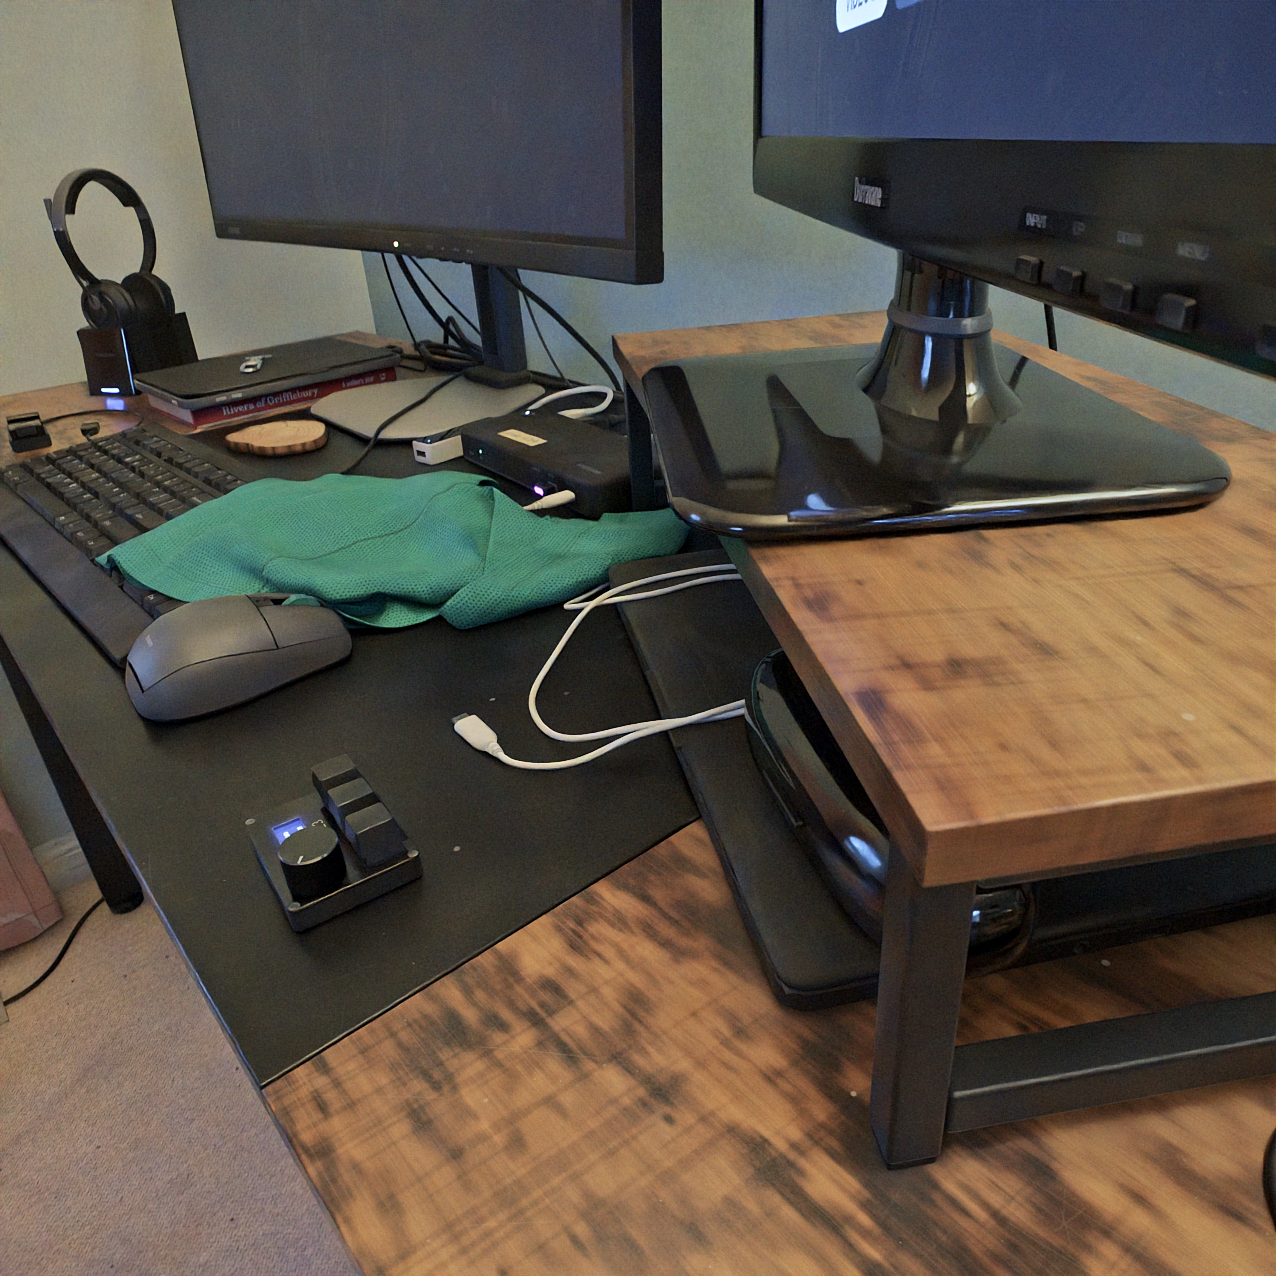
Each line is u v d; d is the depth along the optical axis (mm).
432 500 606
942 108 292
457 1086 277
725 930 324
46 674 520
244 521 582
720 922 327
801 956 287
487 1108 270
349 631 543
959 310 354
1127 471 304
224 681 465
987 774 190
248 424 977
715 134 871
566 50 601
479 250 759
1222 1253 225
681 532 608
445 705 465
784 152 514
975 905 259
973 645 235
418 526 601
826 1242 232
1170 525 293
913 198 314
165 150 1274
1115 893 301
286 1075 284
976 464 314
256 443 873
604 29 564
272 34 939
